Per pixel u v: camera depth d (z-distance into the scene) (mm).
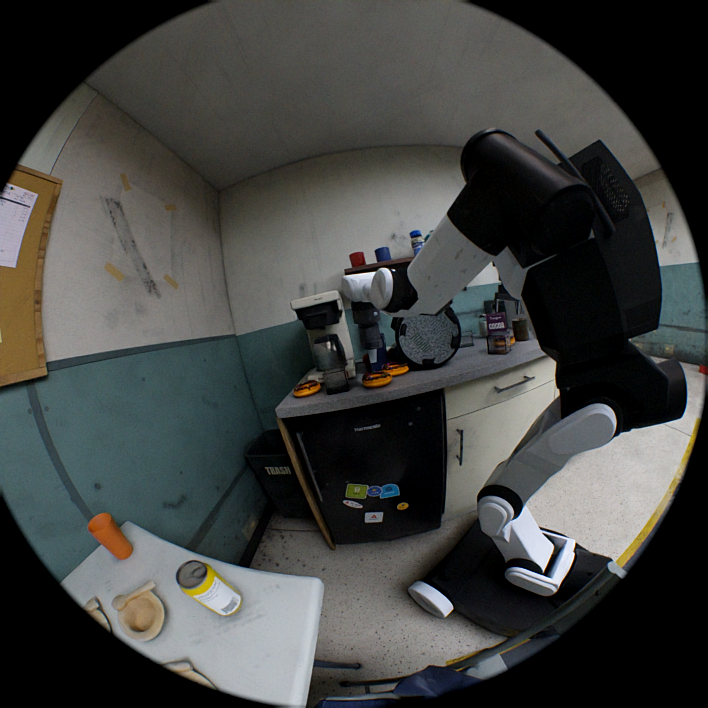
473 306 1159
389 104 671
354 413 670
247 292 1250
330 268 1199
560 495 533
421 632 231
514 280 248
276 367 1290
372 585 516
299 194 1153
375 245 1164
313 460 702
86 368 325
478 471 676
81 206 247
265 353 1285
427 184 1083
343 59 360
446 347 687
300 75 433
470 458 671
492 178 133
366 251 1173
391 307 347
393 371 730
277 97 546
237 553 632
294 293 1230
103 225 363
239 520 775
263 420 1341
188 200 852
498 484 365
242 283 1246
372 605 411
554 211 87
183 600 112
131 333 523
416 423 659
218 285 1161
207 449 782
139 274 568
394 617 332
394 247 1157
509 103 440
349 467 695
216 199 1156
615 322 124
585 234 99
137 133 351
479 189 152
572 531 306
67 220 210
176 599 108
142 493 382
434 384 610
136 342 543
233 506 786
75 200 214
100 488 248
